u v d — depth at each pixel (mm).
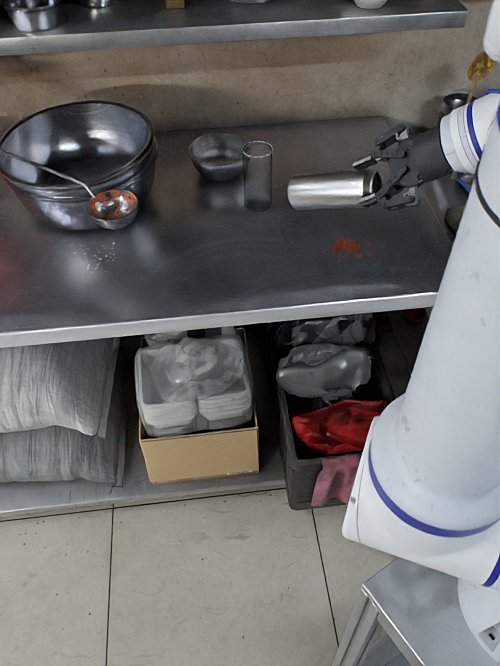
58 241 1269
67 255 1238
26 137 1324
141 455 1740
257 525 1723
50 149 1376
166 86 1488
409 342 1897
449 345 400
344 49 1472
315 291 1158
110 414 1741
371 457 611
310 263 1213
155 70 1455
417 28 1094
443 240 1258
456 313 376
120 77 1457
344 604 1574
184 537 1701
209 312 1123
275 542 1689
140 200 1271
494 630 782
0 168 1189
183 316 1119
